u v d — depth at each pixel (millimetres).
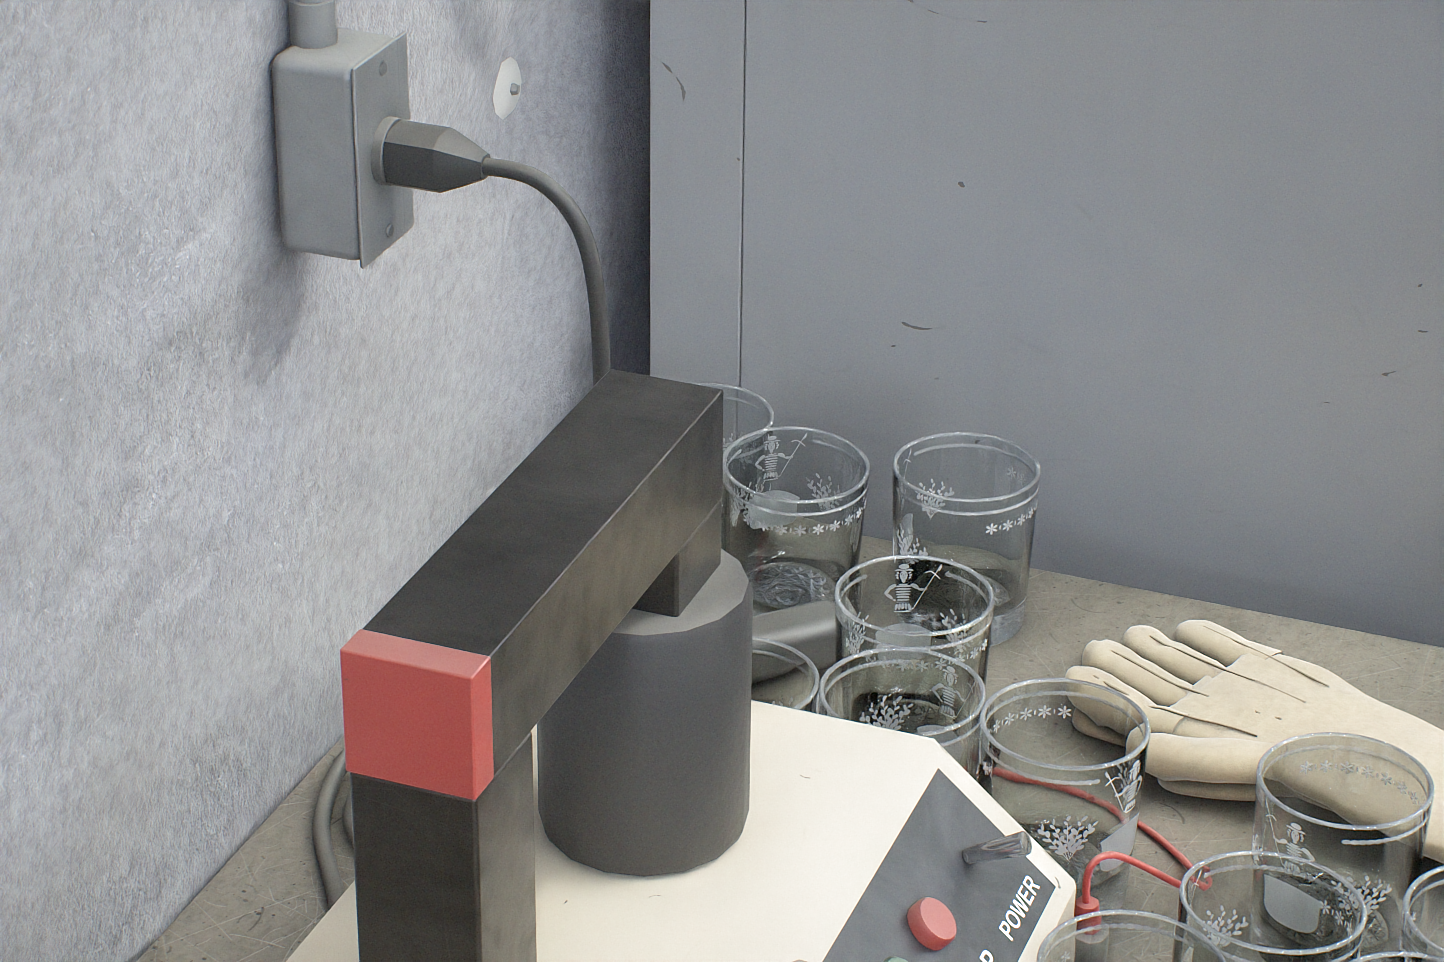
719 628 1306
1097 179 1847
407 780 1138
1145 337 1880
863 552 1905
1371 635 1827
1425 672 1792
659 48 1912
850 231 1919
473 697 1112
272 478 1685
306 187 1596
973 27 1833
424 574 1170
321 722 1783
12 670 1469
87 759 1543
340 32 1602
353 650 1122
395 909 1168
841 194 1910
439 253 1831
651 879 1350
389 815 1149
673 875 1352
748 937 1315
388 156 1587
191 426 1591
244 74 1562
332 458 1748
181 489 1593
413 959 1175
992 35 1831
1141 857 1631
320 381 1719
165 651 1602
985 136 1860
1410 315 1814
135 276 1511
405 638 1130
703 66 1906
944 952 1364
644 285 2141
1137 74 1810
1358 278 1816
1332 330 1835
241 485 1653
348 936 1312
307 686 1760
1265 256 1830
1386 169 1782
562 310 2014
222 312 1597
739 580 1331
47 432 1468
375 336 1773
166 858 1633
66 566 1501
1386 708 1702
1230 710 1693
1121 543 1945
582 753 1327
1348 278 1818
